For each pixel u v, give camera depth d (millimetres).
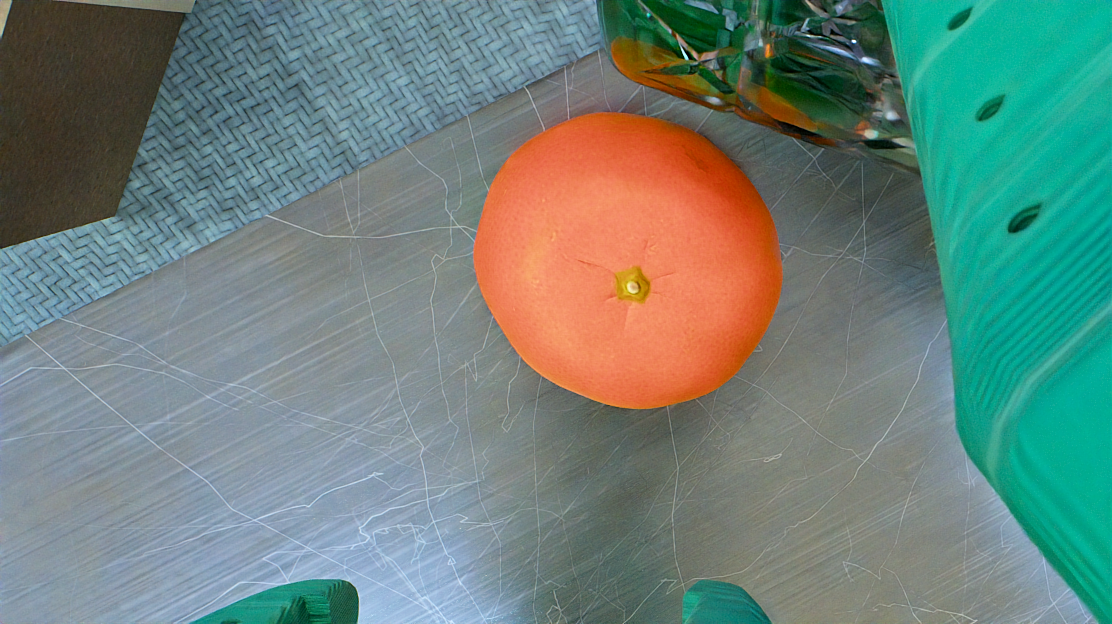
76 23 127
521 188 152
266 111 162
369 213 174
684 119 181
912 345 213
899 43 54
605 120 158
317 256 175
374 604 205
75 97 135
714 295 162
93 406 175
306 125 164
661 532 216
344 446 190
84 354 171
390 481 195
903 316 209
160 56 152
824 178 192
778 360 206
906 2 55
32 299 164
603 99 176
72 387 173
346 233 174
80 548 185
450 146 173
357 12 159
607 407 201
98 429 177
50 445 176
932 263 206
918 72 50
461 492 200
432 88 166
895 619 243
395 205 174
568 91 174
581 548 213
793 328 204
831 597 235
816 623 238
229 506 189
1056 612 256
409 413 191
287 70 160
